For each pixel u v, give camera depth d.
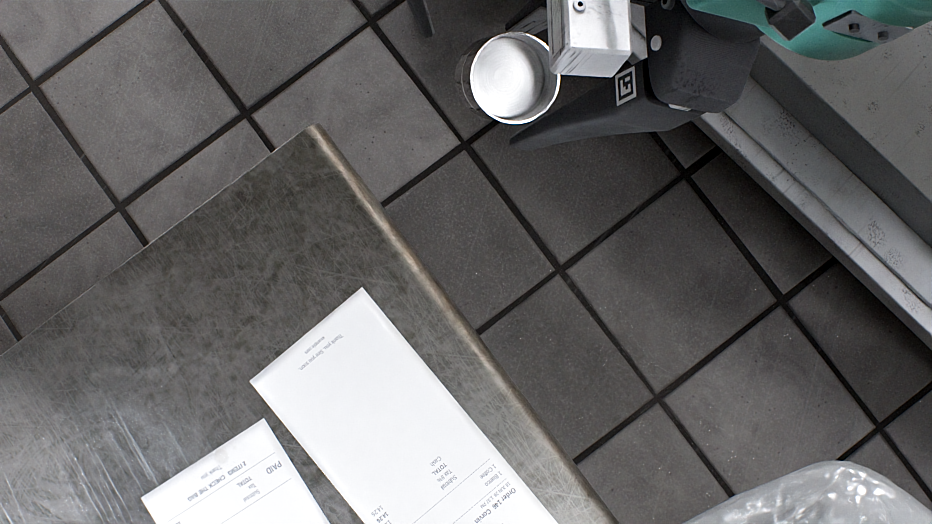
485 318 2.048
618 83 0.805
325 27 2.104
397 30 2.103
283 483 1.119
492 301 2.051
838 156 1.912
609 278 2.054
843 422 2.026
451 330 1.135
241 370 1.131
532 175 2.075
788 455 2.020
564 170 2.075
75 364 1.132
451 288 2.054
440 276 2.056
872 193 1.915
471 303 2.051
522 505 1.117
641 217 2.066
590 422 2.028
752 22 0.705
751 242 2.062
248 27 2.105
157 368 1.132
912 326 1.923
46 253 2.064
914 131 1.822
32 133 2.087
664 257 2.058
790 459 2.020
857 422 2.026
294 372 1.131
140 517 1.117
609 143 2.080
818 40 0.720
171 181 2.076
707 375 2.036
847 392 2.032
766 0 0.672
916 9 0.692
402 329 1.135
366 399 1.128
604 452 2.023
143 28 2.105
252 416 1.127
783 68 1.844
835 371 2.038
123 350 1.134
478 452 1.122
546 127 0.856
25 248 2.065
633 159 2.077
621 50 0.737
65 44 2.103
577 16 0.736
